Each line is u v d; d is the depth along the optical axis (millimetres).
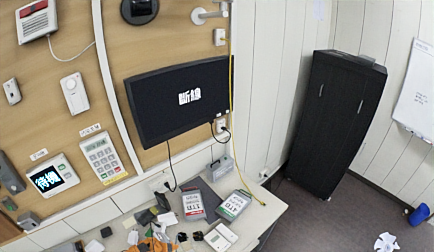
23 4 142
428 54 733
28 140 292
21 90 239
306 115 1435
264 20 825
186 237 638
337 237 1218
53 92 327
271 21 863
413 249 753
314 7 1113
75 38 318
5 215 199
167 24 499
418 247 733
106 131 497
